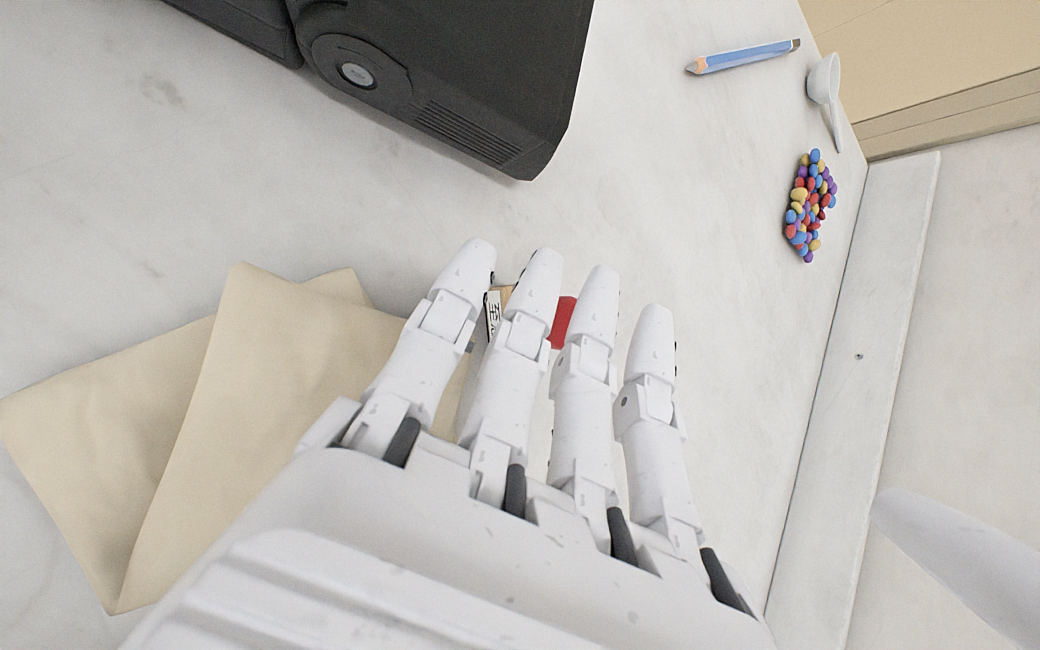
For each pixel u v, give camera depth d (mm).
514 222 200
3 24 105
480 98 132
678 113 269
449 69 124
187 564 113
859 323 425
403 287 170
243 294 116
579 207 224
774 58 337
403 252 169
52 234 112
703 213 292
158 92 123
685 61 269
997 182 400
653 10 248
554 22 140
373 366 135
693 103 277
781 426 389
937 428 365
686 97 272
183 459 111
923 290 411
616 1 230
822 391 426
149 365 114
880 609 348
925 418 373
